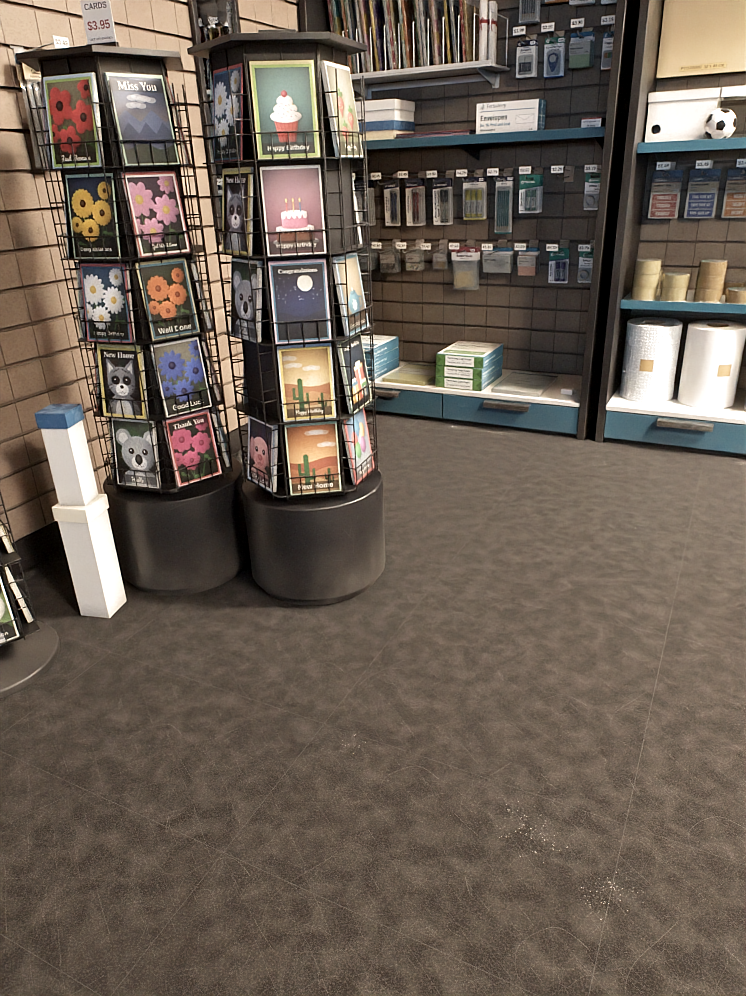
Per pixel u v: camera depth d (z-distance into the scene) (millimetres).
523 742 1433
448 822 1264
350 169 1645
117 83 1503
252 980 1028
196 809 1310
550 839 1224
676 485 2535
